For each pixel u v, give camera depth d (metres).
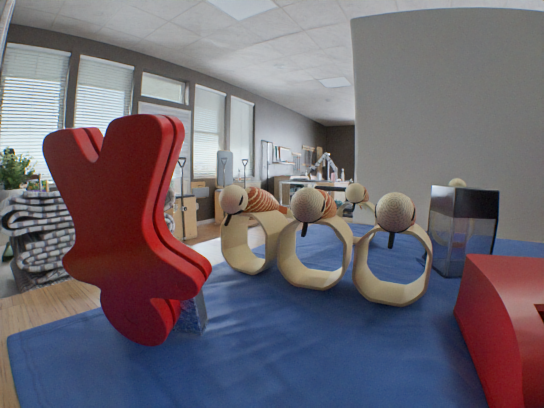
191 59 3.647
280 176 6.613
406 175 0.520
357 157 0.576
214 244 0.279
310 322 0.127
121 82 3.062
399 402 0.063
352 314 0.133
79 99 2.607
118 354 0.091
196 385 0.080
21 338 0.083
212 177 4.926
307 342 0.110
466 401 0.056
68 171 0.075
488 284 0.082
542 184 0.354
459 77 0.420
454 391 0.060
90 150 0.076
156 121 0.066
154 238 0.083
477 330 0.083
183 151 4.158
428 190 0.498
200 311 0.112
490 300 0.078
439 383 0.064
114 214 0.078
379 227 0.139
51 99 2.281
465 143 0.439
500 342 0.062
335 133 9.542
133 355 0.092
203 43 3.141
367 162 0.565
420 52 0.454
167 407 0.068
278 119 6.689
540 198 0.360
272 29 2.835
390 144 0.530
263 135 6.169
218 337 0.112
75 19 1.947
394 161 0.531
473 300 0.095
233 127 5.291
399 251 0.247
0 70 1.616
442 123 0.460
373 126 0.544
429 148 0.484
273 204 0.202
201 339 0.110
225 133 5.061
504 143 0.392
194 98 4.224
